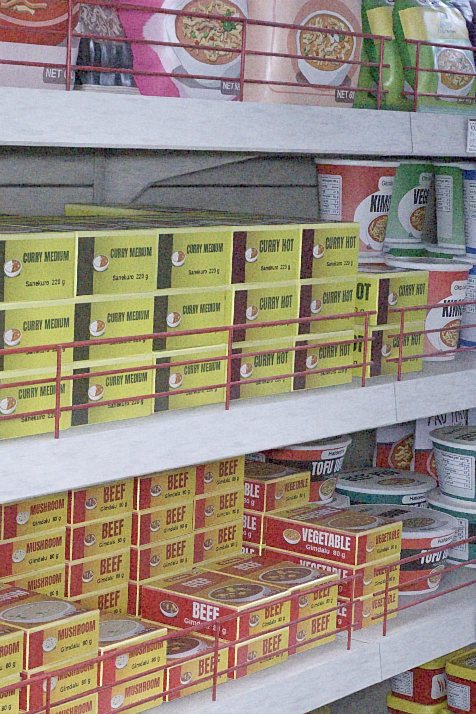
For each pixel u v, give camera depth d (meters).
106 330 1.354
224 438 1.425
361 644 1.666
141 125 1.298
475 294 1.905
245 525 1.772
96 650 1.396
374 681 1.656
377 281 1.663
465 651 2.219
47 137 1.217
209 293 1.459
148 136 1.304
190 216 1.592
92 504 1.545
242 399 1.511
